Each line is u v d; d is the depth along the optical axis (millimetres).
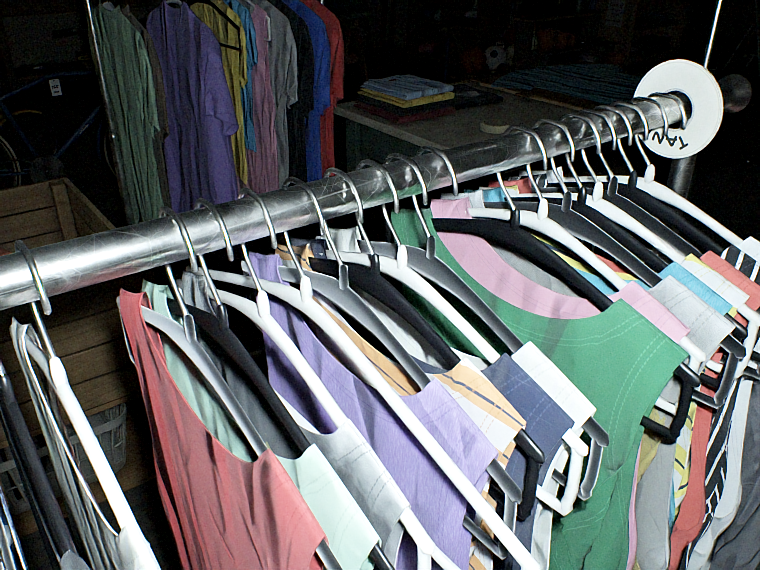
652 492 601
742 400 636
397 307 462
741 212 3976
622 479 542
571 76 2998
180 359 504
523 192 698
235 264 3391
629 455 529
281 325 563
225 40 1900
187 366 494
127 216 1995
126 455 1979
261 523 382
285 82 1953
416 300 683
